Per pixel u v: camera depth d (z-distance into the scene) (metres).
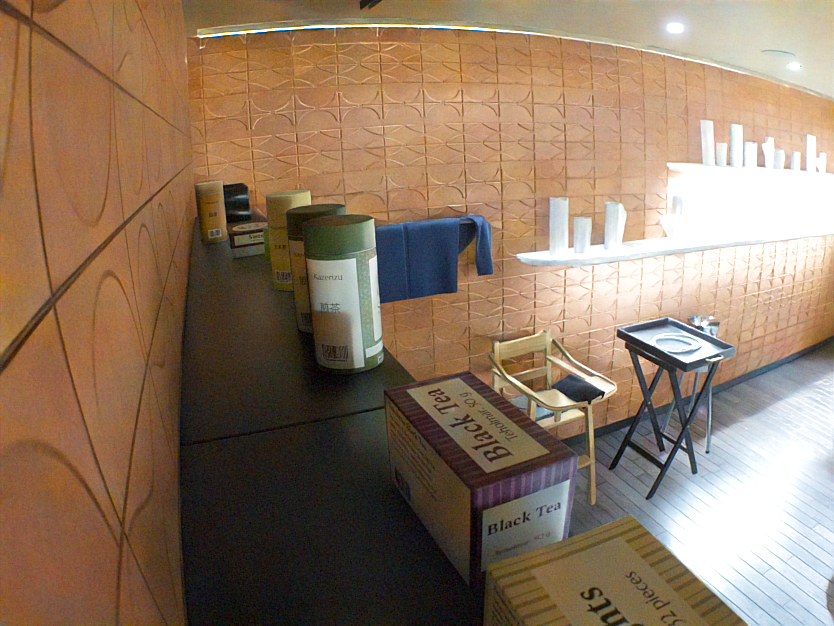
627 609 0.193
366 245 0.557
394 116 2.473
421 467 0.335
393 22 2.193
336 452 0.444
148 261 0.459
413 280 2.634
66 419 0.161
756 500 2.666
